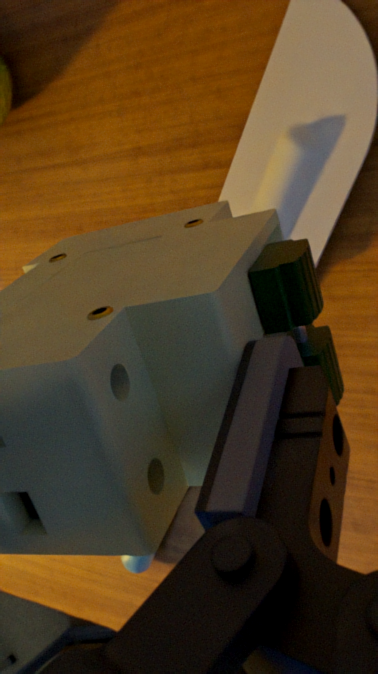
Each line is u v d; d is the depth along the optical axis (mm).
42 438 104
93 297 121
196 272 115
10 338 113
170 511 114
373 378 262
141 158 297
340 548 287
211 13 264
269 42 254
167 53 278
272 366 103
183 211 166
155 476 115
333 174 243
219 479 89
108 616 380
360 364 263
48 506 110
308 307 117
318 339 126
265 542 77
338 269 259
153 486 114
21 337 111
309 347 124
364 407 267
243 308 113
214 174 279
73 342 101
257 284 116
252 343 110
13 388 101
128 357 108
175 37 275
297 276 115
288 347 109
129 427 106
